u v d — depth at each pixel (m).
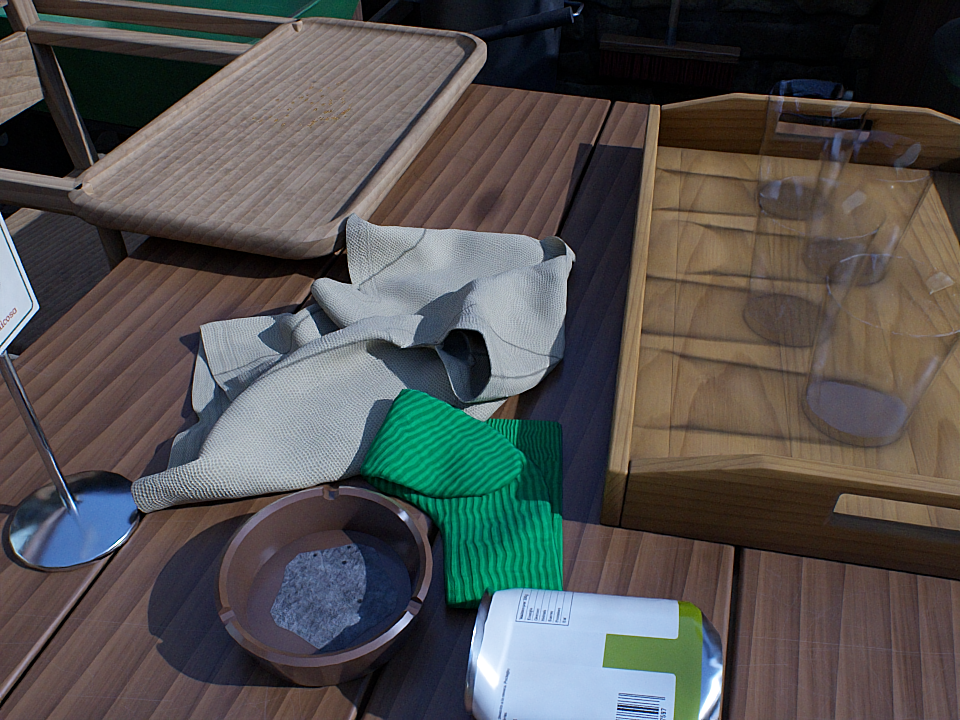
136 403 0.545
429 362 0.549
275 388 0.511
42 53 1.044
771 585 0.442
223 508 0.479
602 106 0.888
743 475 0.426
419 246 0.646
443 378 0.528
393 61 0.900
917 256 0.659
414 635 0.419
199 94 0.816
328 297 0.575
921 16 1.715
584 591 0.438
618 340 0.594
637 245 0.604
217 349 0.577
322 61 0.900
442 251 0.661
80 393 0.552
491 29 1.833
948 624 0.425
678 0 2.275
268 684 0.399
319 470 0.485
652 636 0.366
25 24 1.017
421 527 0.431
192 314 0.616
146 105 1.653
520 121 0.860
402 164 0.724
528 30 1.814
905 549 0.437
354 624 0.413
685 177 0.753
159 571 0.447
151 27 2.065
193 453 0.499
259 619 0.416
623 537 0.465
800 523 0.440
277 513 0.441
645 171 0.687
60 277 0.946
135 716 0.387
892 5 1.829
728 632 0.446
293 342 0.570
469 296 0.557
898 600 0.435
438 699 0.394
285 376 0.515
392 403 0.502
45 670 0.404
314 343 0.529
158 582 0.442
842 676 0.403
